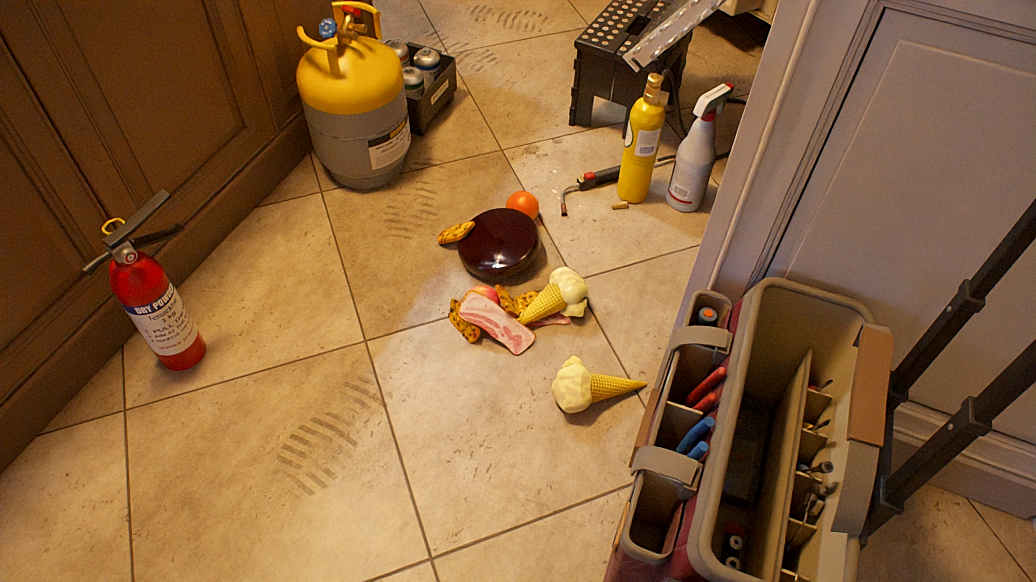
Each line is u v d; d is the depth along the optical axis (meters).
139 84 1.212
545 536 1.162
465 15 2.176
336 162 1.587
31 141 1.060
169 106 1.292
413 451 1.251
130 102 1.208
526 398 1.326
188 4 1.252
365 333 1.409
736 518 1.112
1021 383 0.569
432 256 1.544
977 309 0.716
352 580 1.108
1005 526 1.189
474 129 1.824
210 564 1.115
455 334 1.414
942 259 0.897
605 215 1.638
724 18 2.211
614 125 1.851
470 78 1.966
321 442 1.257
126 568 1.106
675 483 0.870
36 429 1.237
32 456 1.220
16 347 1.157
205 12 1.309
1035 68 0.696
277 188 1.666
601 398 1.294
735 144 0.917
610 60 1.651
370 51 1.479
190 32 1.279
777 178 0.917
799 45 0.774
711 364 1.013
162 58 1.240
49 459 1.218
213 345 1.380
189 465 1.221
